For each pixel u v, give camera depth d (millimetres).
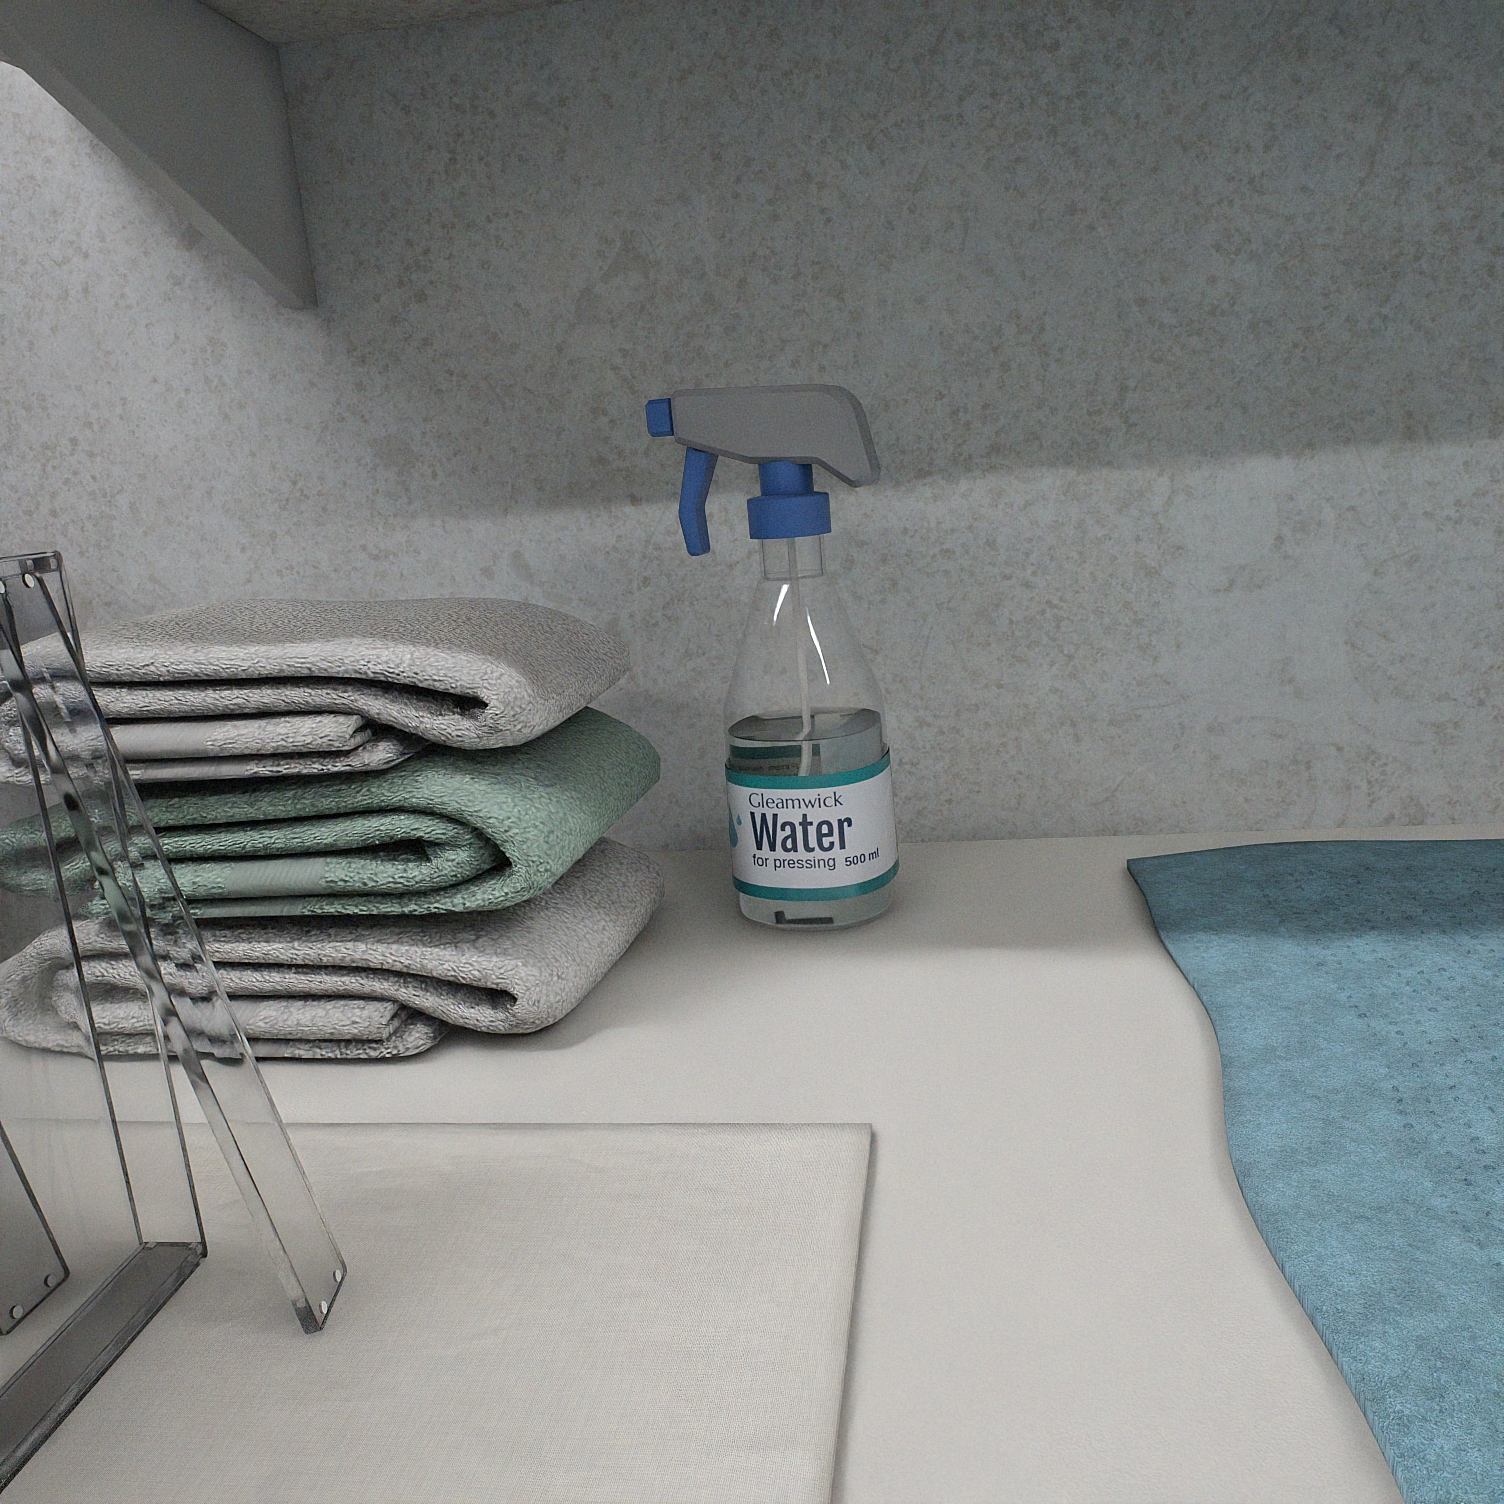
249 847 441
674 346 615
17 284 654
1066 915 523
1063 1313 288
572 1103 402
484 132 603
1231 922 488
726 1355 279
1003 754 641
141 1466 262
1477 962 439
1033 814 647
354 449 650
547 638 501
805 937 522
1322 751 618
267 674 428
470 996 441
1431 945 456
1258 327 576
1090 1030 422
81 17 466
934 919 530
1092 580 614
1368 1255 291
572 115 595
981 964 481
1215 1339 276
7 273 653
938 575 624
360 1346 293
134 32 496
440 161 609
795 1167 350
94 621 694
